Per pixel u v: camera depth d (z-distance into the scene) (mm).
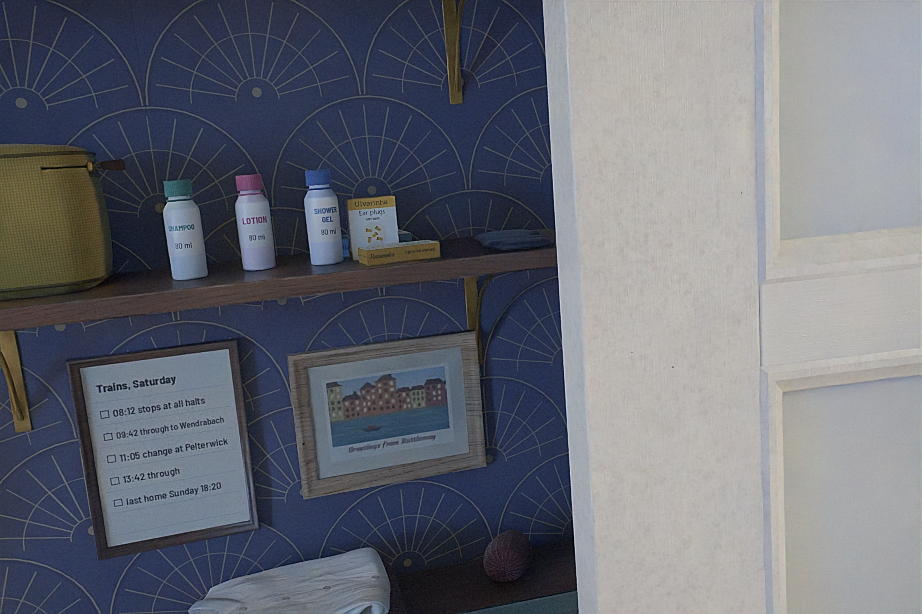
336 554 1188
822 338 399
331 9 1079
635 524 397
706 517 403
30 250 854
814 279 393
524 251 946
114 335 1065
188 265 917
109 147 1032
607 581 400
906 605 448
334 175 1110
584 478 399
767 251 385
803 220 403
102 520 1088
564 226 387
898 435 431
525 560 1141
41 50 998
